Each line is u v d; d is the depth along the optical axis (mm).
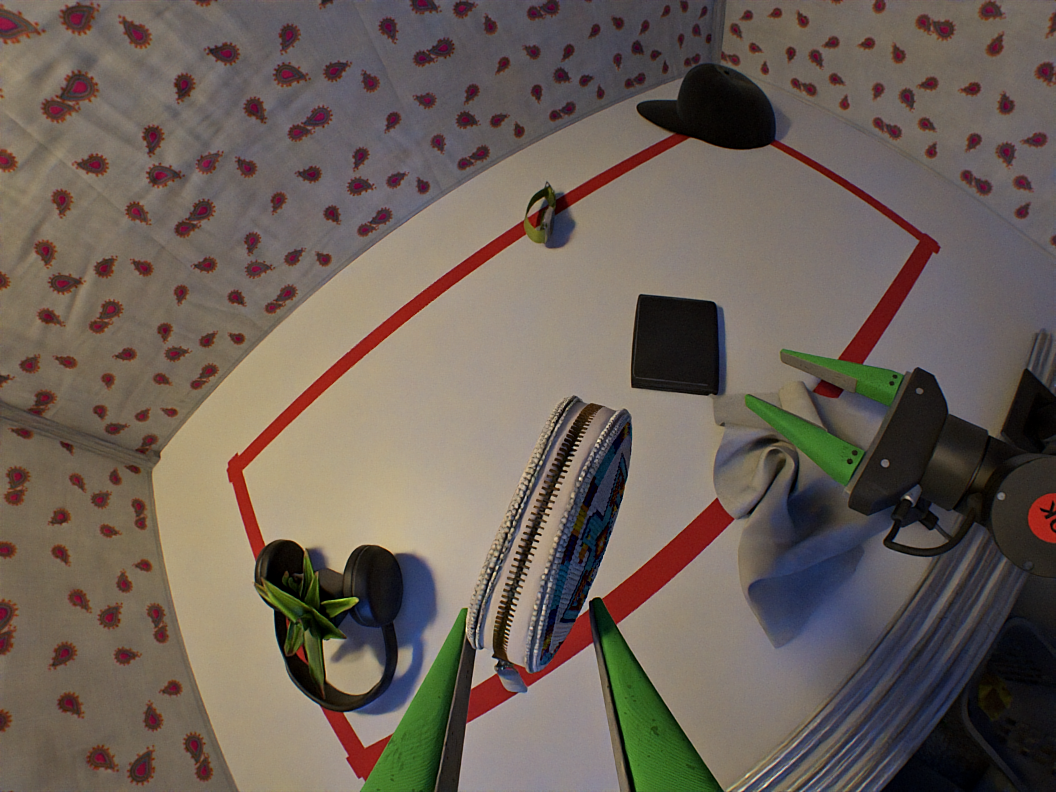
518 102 535
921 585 249
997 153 331
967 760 557
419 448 419
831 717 220
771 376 376
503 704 298
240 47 256
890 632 237
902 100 410
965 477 151
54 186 210
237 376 535
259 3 235
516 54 462
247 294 482
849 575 275
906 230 413
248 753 294
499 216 545
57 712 176
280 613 335
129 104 219
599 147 580
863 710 223
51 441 329
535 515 108
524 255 502
